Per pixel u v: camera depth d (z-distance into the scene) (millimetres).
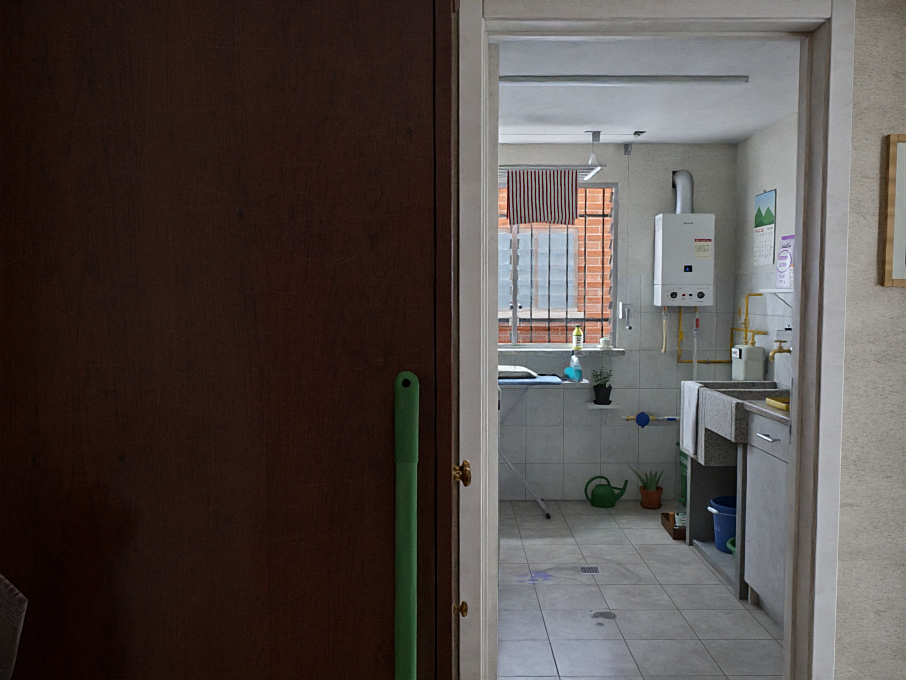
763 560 3311
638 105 4111
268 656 905
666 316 5135
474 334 2008
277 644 904
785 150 4402
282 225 872
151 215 871
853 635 2079
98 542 895
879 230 2008
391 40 859
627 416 5199
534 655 3022
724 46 3133
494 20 1970
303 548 896
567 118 4413
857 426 2042
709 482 4304
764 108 4180
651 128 4682
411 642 839
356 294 877
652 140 5047
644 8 1955
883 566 2067
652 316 5223
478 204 1986
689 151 5151
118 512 893
